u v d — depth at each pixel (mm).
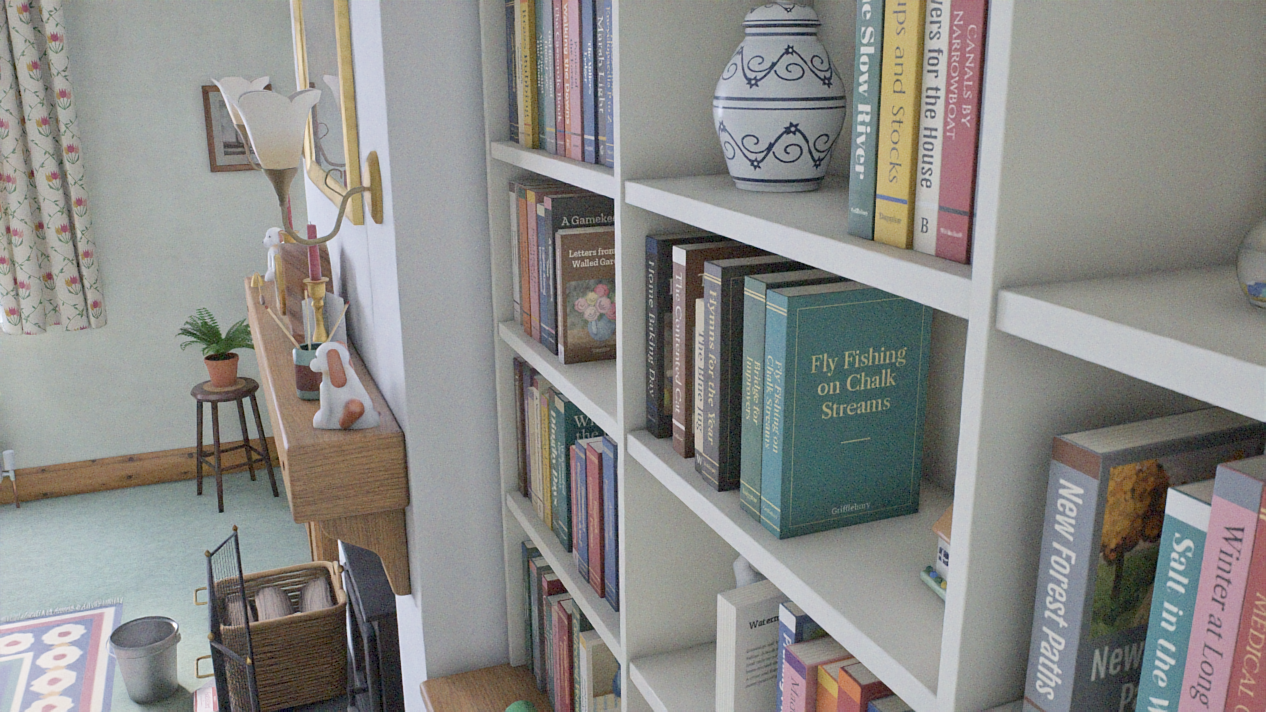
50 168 4109
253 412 4483
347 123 1887
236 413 4812
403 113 1598
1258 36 630
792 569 877
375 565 2568
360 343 2190
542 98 1445
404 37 1571
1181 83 616
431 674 1854
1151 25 597
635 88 1101
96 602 3698
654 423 1177
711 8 1110
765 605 1012
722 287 976
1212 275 632
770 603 1014
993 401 623
